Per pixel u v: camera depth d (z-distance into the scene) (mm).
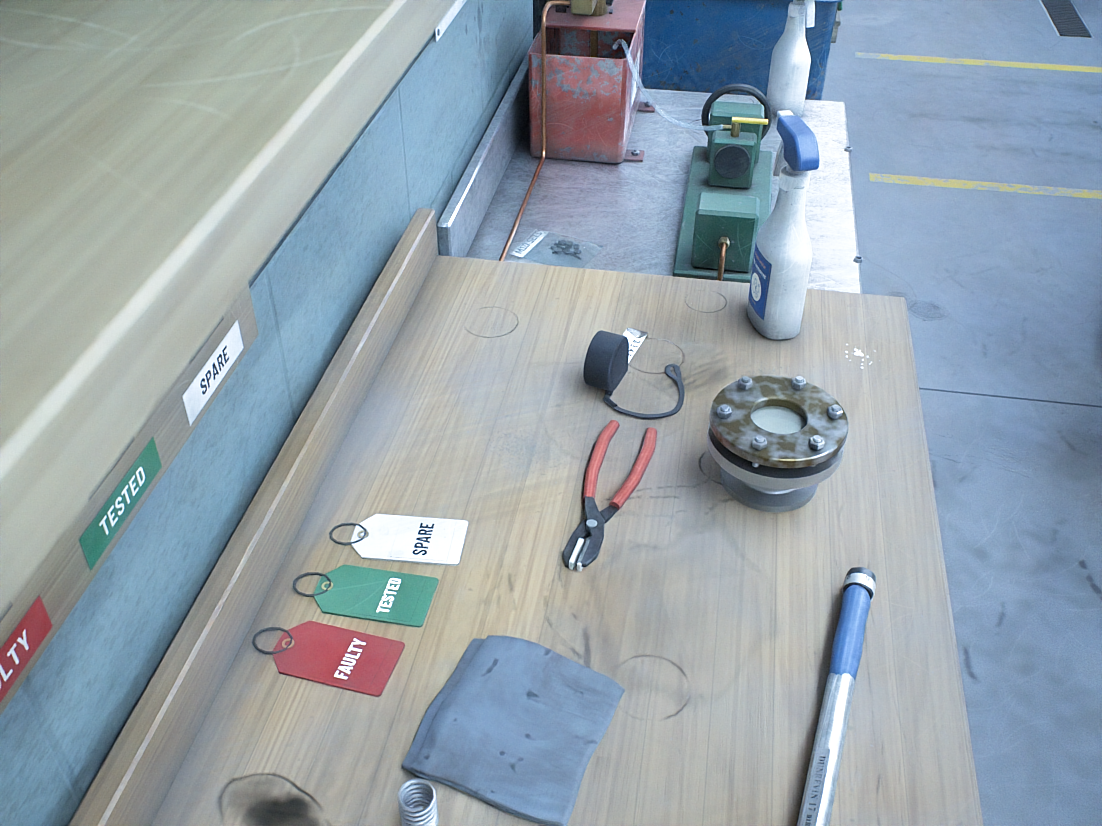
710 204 1571
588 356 1221
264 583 1000
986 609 2177
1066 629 2137
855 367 1292
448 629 980
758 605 1002
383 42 348
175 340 233
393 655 953
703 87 2503
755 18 2388
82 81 305
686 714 909
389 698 921
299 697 922
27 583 680
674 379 1273
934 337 2924
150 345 223
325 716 907
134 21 344
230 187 255
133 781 792
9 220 243
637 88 2062
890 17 4899
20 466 184
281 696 923
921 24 4828
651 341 1334
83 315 213
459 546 1057
